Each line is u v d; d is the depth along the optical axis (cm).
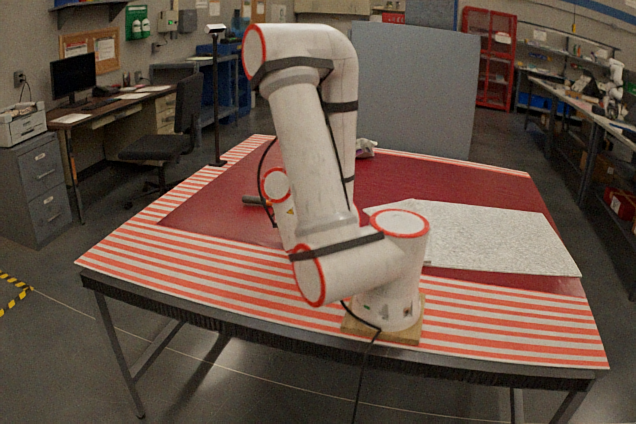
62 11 261.2
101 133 348.5
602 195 297.2
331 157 74.1
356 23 181.3
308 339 82.6
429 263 105.8
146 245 112.4
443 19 187.8
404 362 77.5
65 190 251.0
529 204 144.8
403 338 80.3
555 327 82.1
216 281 99.0
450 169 175.0
